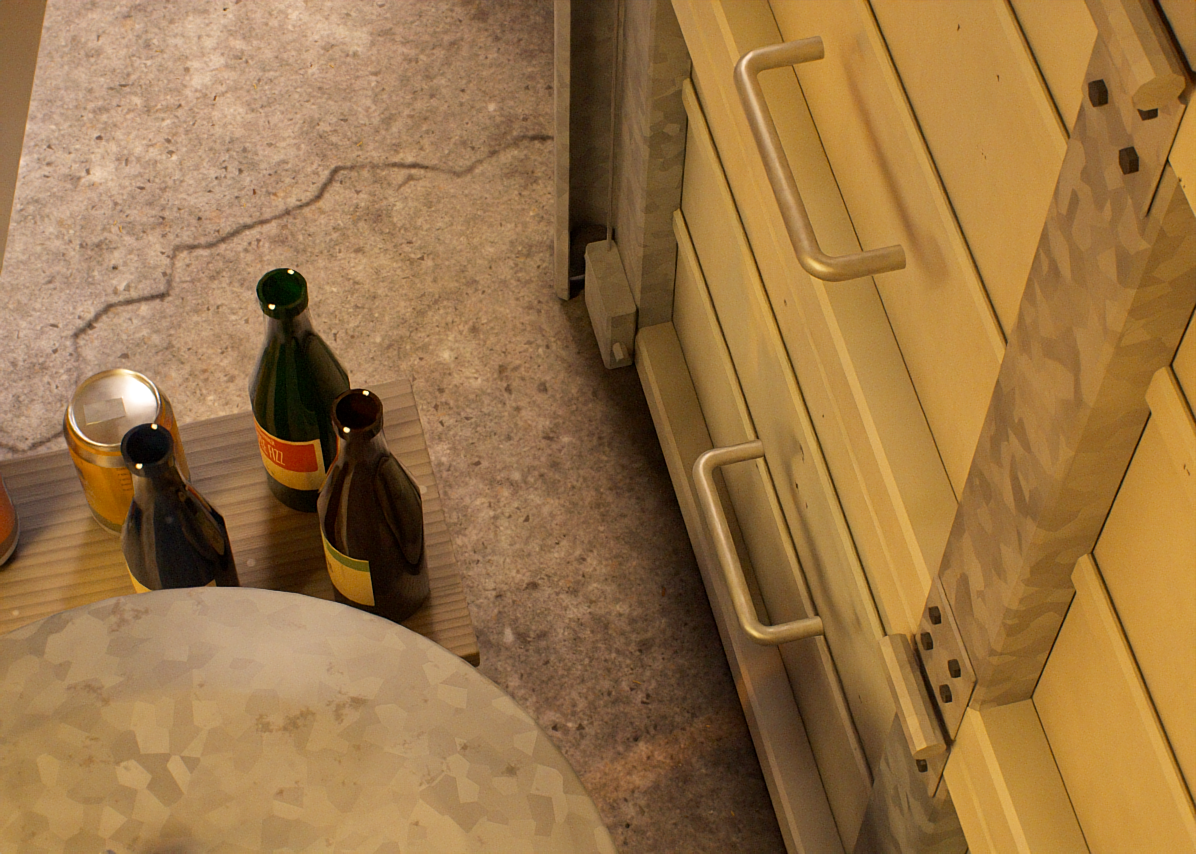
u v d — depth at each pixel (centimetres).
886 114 122.1
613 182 193.0
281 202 207.4
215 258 204.4
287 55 215.6
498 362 199.5
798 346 137.8
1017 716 118.0
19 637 123.9
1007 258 108.2
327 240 205.5
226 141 210.7
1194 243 84.0
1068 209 90.0
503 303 202.4
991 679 115.0
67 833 116.2
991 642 112.2
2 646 123.6
